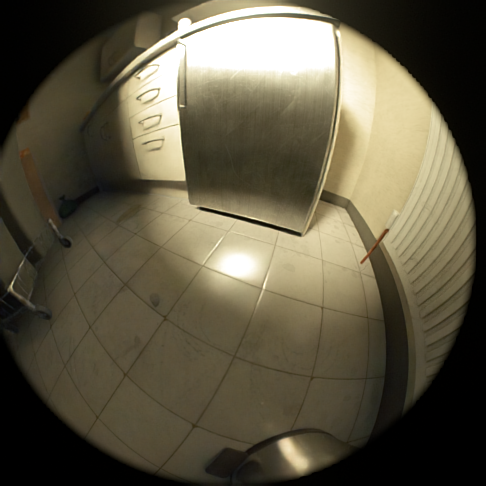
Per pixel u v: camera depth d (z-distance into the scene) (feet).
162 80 0.902
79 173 2.833
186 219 2.060
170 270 1.350
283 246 1.633
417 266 0.392
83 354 0.503
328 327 0.865
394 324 0.556
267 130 1.030
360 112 1.088
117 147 2.061
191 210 2.268
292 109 0.787
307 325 0.915
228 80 0.754
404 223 0.601
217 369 0.699
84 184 3.228
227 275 1.327
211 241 1.690
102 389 0.346
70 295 0.898
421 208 0.369
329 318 0.926
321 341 0.786
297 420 0.322
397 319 0.545
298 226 1.576
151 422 0.280
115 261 1.389
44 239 0.879
